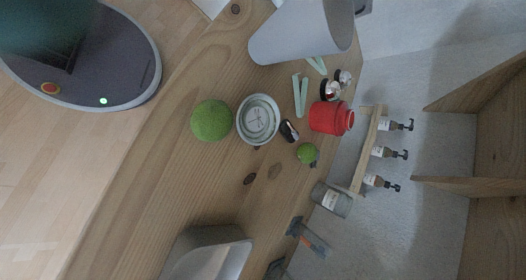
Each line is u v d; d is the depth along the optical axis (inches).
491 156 8.86
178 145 6.69
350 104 23.07
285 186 13.60
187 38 32.82
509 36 12.21
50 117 19.99
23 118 18.01
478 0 11.59
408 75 18.71
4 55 12.45
